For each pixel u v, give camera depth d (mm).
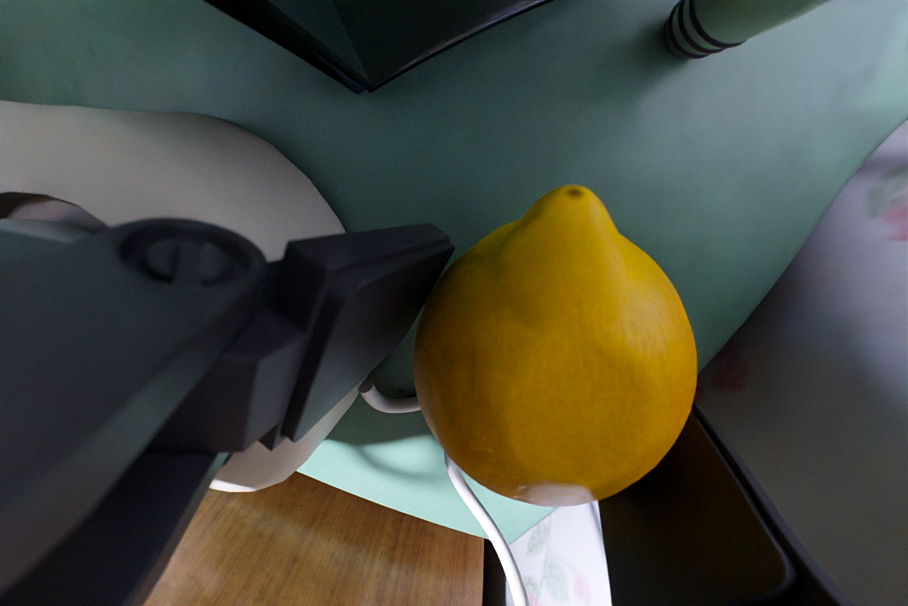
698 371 103
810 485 66
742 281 87
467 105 74
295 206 70
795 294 93
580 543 142
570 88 70
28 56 73
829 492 61
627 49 65
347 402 96
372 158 82
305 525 162
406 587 155
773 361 93
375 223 90
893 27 55
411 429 127
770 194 74
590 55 66
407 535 184
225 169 57
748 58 61
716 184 76
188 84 75
